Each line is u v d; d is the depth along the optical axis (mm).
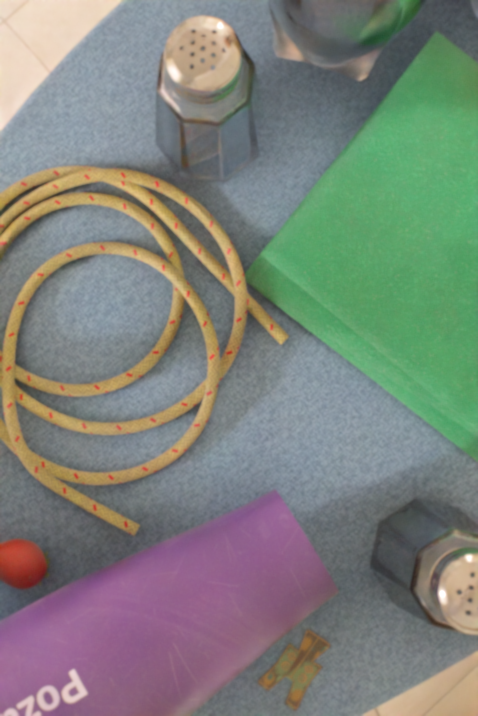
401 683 442
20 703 365
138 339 452
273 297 448
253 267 453
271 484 448
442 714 586
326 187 449
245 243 455
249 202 456
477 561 347
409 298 446
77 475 443
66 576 446
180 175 457
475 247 443
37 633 380
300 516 447
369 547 446
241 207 456
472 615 344
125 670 369
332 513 447
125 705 369
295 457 448
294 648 442
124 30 461
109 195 452
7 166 458
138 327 453
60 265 451
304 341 452
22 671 371
